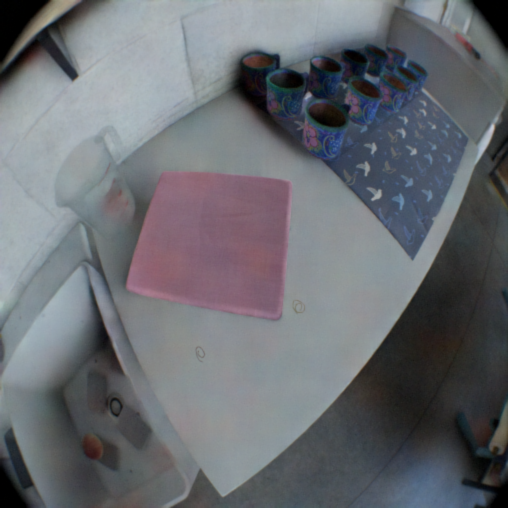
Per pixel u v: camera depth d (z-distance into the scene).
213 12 0.338
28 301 0.391
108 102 0.342
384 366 1.137
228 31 0.398
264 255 0.353
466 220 1.464
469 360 1.090
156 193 0.399
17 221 0.304
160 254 0.357
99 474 0.500
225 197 0.390
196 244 0.361
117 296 0.358
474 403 0.975
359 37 0.634
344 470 0.954
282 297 0.335
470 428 0.878
